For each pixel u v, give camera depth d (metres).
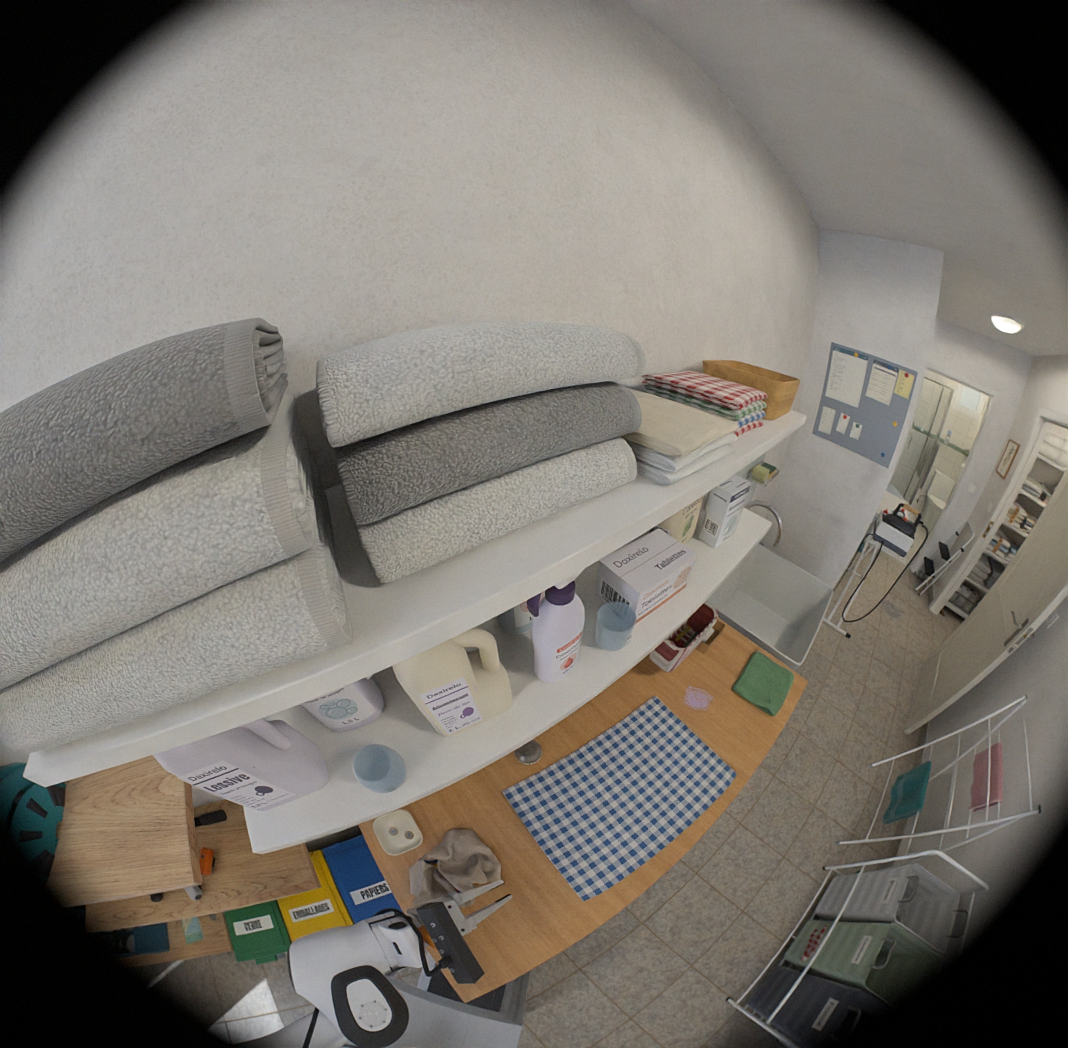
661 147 0.336
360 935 0.148
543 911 0.347
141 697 0.079
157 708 0.088
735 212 0.516
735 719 0.717
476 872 0.403
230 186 0.123
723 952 0.375
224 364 0.082
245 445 0.124
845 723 1.164
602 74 0.209
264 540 0.116
